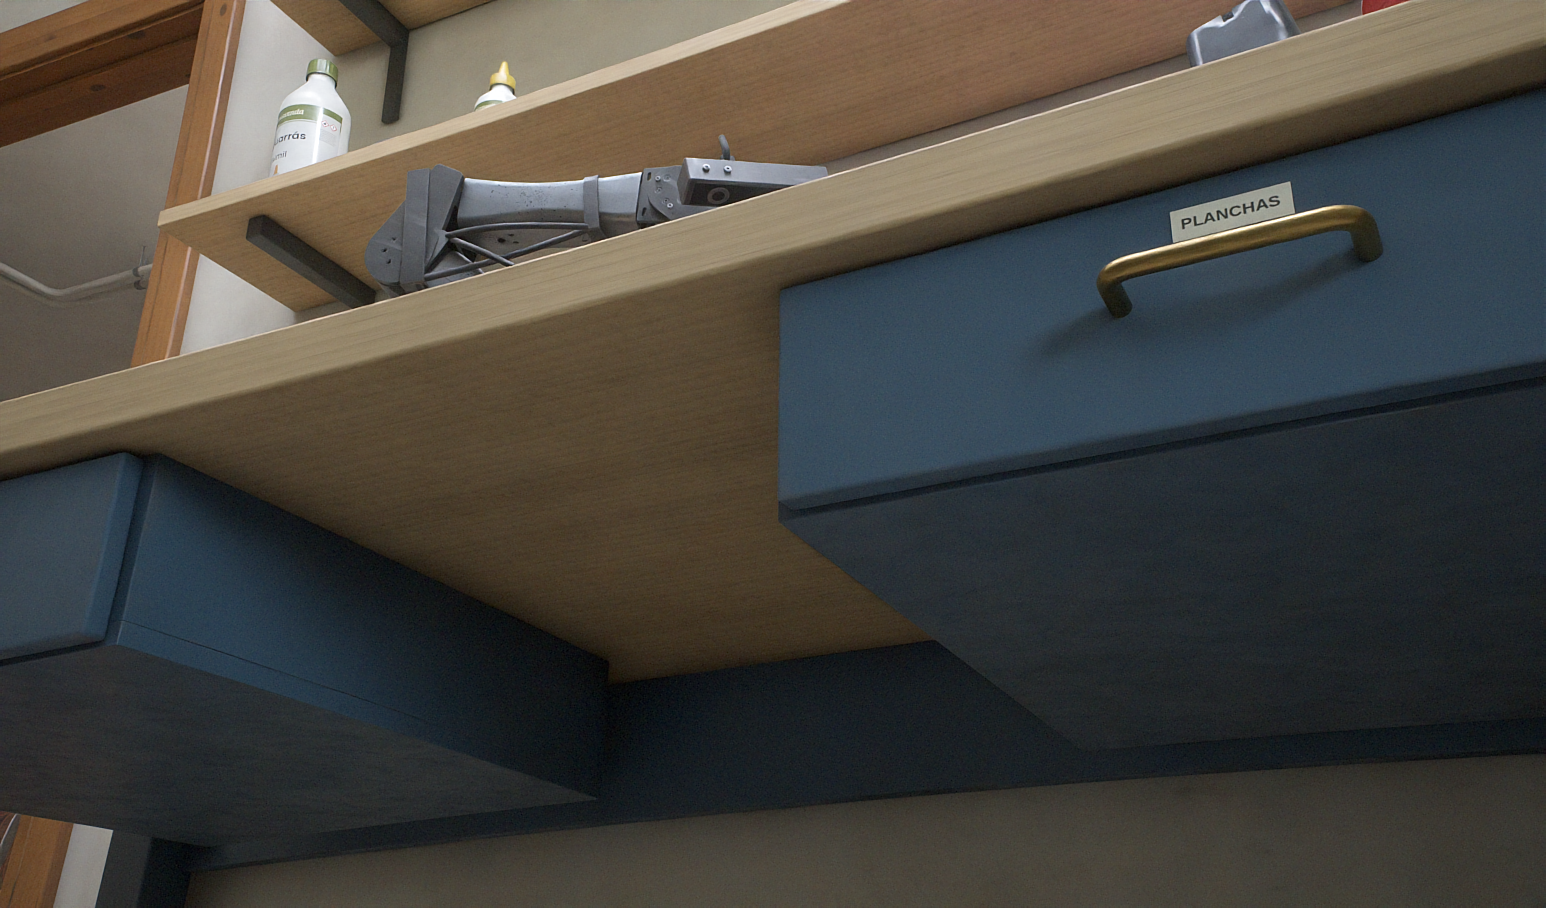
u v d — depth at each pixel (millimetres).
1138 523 715
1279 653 901
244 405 886
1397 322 599
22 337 4547
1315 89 631
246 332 1956
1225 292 637
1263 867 1147
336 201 1692
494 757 1192
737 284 755
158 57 2385
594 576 1158
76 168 3760
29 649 912
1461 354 584
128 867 1567
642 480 985
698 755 1364
